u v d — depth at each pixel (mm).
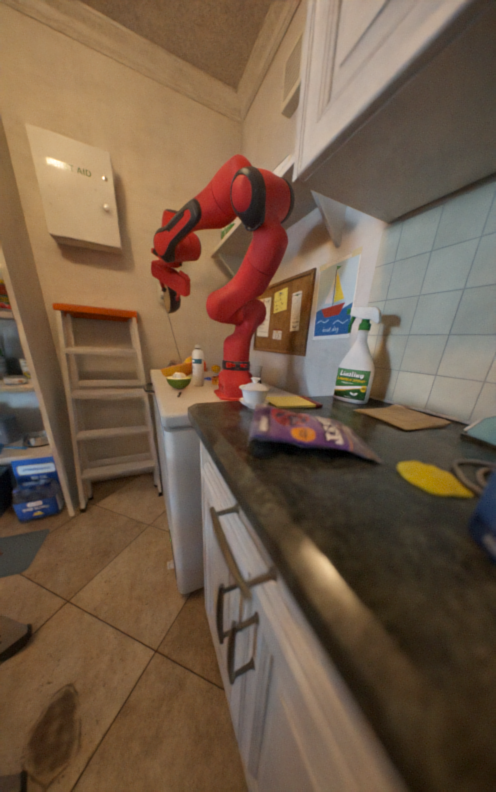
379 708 113
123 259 1375
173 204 1391
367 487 271
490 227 477
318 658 215
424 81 312
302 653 243
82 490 1389
